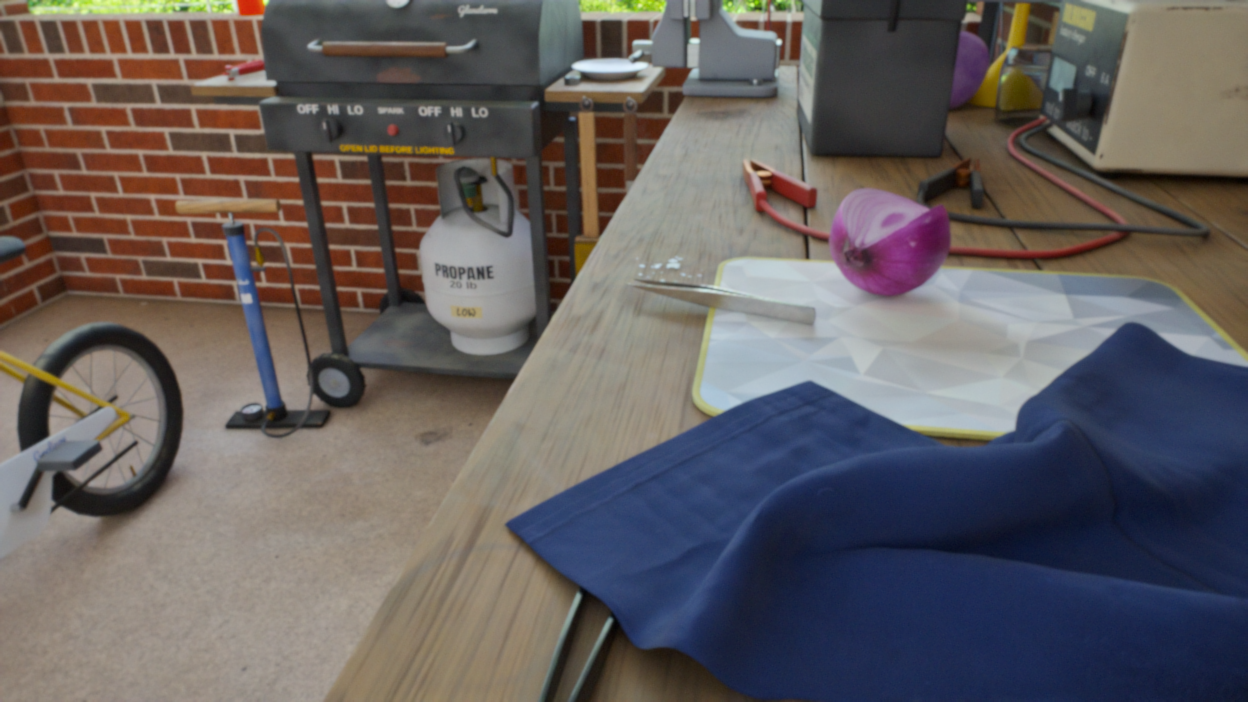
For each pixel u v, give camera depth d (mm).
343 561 1618
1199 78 701
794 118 1011
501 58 1697
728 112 1047
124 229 2685
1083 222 652
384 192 2274
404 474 1874
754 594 271
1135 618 247
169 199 2608
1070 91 764
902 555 287
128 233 2689
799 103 971
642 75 1874
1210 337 462
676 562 305
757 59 1151
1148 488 310
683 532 320
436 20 1708
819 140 834
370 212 2511
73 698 1332
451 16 1704
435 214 2478
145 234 2680
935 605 275
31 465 1482
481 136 1714
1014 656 259
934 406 400
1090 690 248
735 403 405
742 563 268
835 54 797
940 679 257
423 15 1714
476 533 326
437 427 2048
